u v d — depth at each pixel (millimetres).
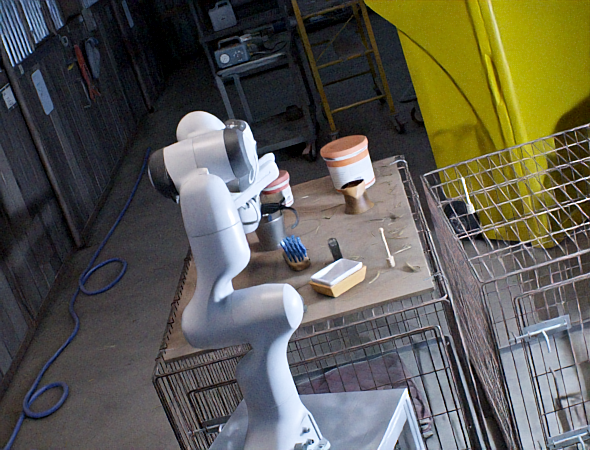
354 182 3024
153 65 10373
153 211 6470
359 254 2683
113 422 3905
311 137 6350
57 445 3859
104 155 7555
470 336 3153
